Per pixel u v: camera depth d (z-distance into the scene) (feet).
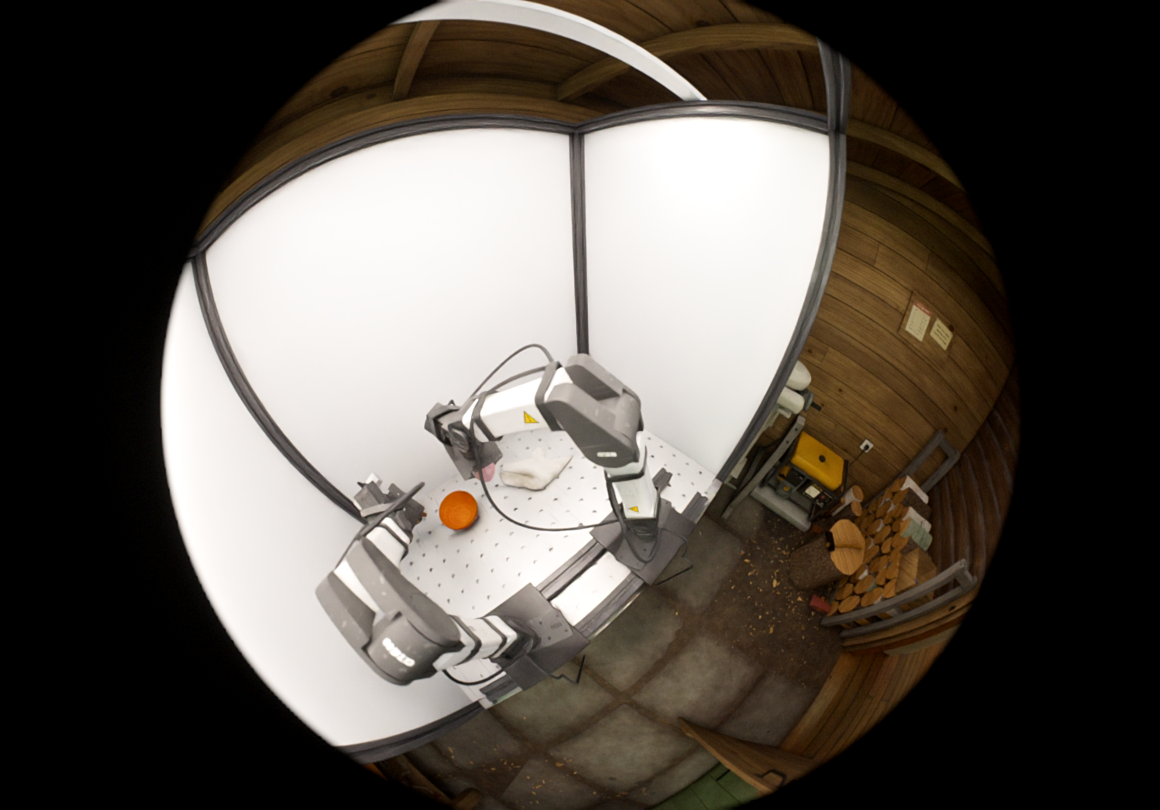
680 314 1.768
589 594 1.551
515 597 1.397
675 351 1.986
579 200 1.679
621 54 0.273
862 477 3.605
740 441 1.795
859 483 3.704
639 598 3.645
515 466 2.382
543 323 2.286
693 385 2.021
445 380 1.816
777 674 1.774
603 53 0.603
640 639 3.030
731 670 2.204
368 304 1.083
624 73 0.822
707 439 2.186
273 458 0.650
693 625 3.109
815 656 1.700
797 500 4.512
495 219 1.414
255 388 0.535
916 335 1.669
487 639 0.652
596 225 1.818
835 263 2.641
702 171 1.000
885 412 2.791
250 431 0.465
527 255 1.780
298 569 0.441
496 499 2.163
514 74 0.809
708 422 2.085
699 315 1.654
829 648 1.668
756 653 2.335
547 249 1.874
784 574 3.463
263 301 0.431
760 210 0.929
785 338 1.250
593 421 0.840
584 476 2.371
